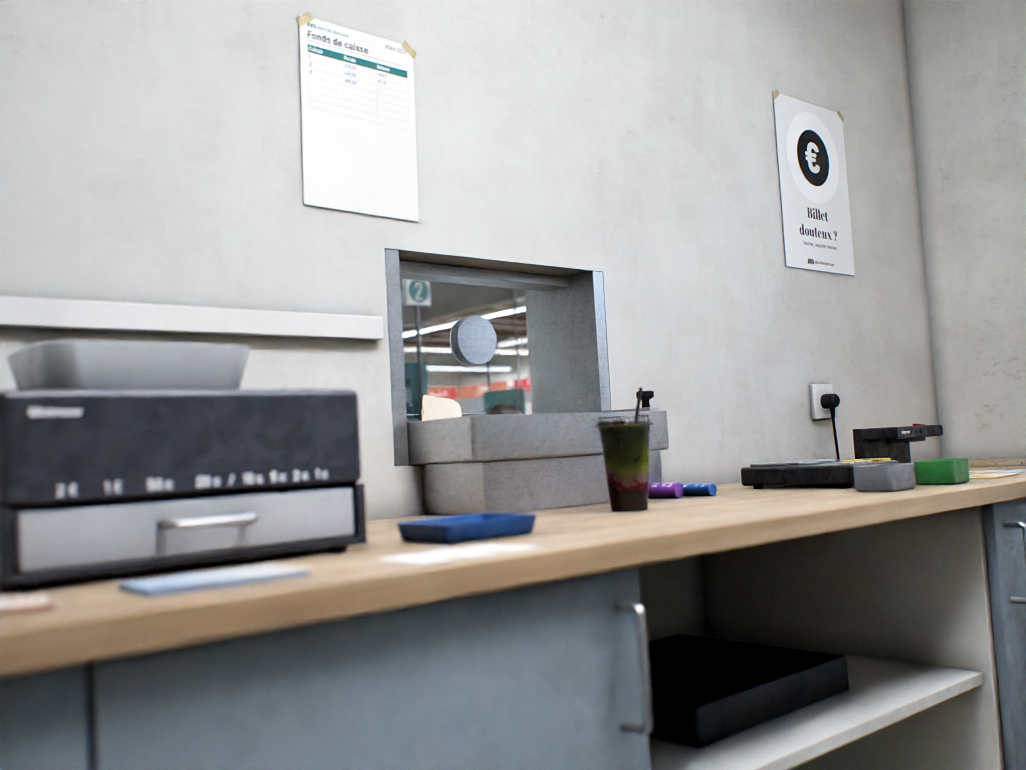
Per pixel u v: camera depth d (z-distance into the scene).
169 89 1.368
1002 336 2.599
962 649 1.593
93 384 0.974
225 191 1.409
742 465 2.135
